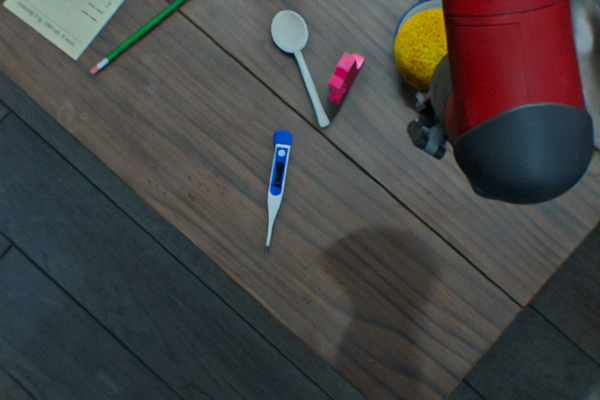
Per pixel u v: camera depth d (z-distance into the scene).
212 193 1.708
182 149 1.718
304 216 1.698
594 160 1.686
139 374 2.427
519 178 1.051
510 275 1.674
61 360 2.439
